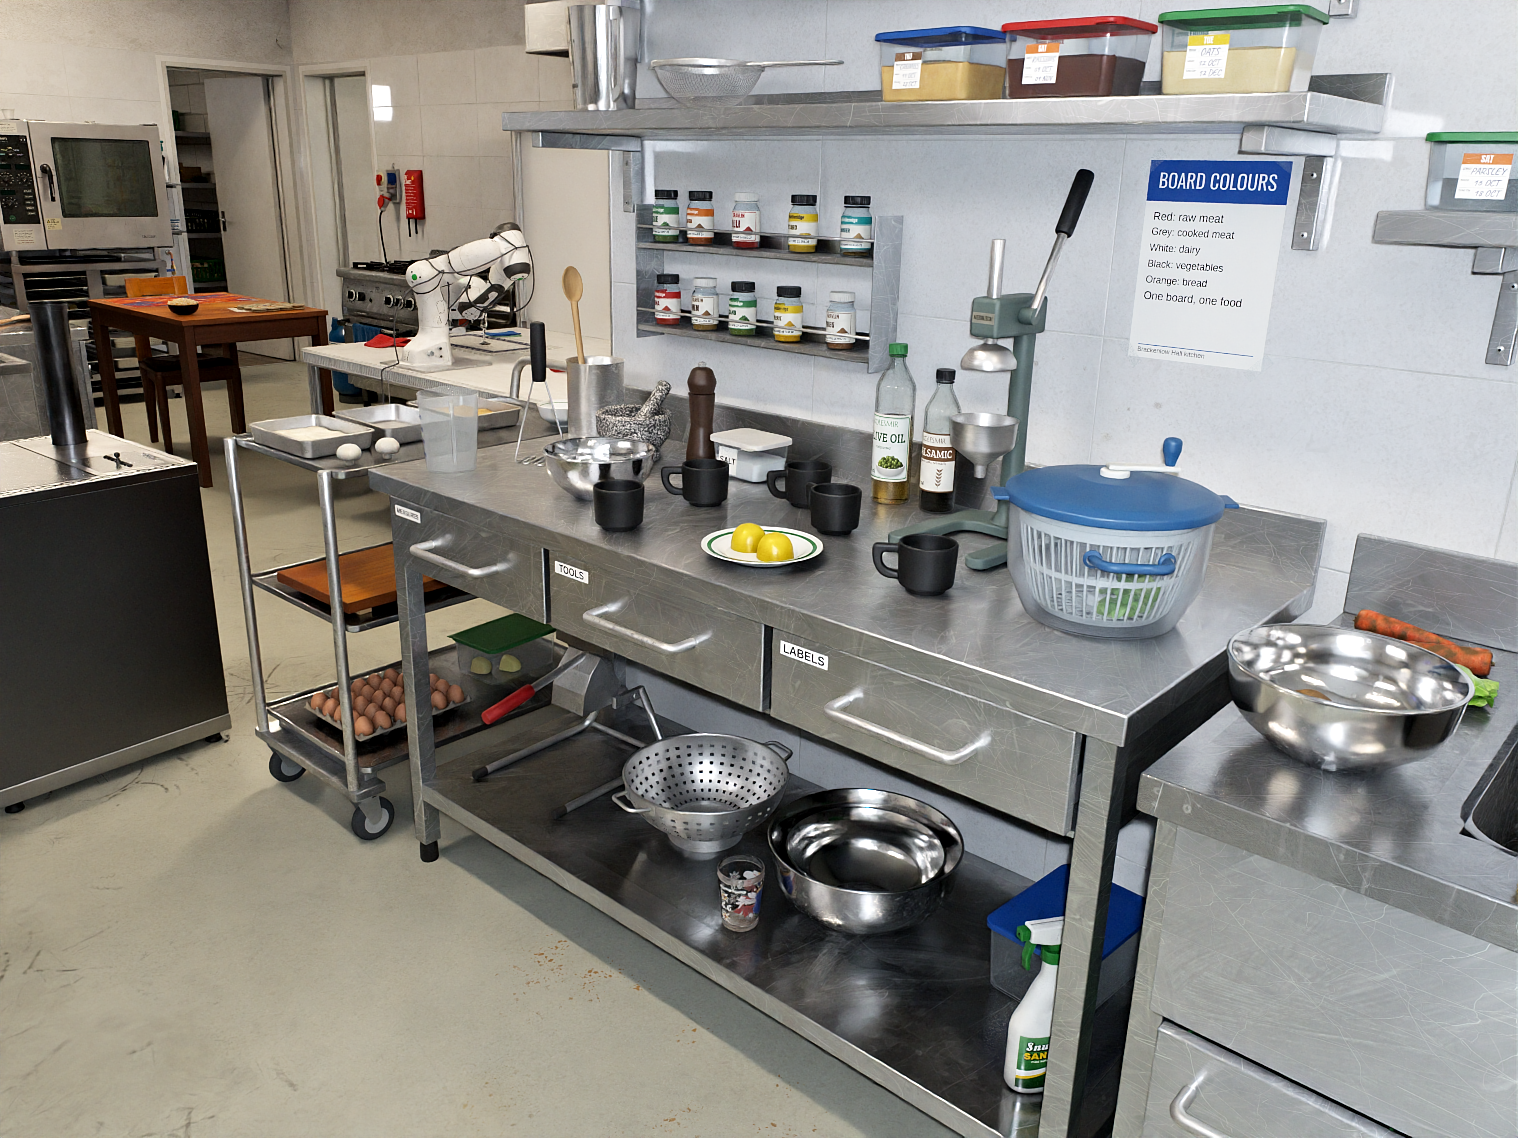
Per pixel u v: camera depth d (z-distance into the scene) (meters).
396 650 3.692
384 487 2.276
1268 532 1.779
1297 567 1.762
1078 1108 1.546
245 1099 1.910
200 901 2.418
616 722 2.795
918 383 2.169
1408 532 1.669
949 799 2.334
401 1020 2.094
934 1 1.981
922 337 2.142
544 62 6.593
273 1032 2.058
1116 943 1.824
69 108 7.368
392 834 2.676
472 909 2.412
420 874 2.527
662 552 1.838
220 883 2.480
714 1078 1.977
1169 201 1.790
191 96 9.449
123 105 7.590
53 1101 1.897
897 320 2.170
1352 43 1.584
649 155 2.499
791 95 2.200
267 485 5.544
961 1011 1.852
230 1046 2.023
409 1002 2.140
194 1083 1.940
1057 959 1.634
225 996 2.144
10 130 6.493
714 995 2.176
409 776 2.932
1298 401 1.730
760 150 2.297
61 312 2.935
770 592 1.673
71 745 2.780
